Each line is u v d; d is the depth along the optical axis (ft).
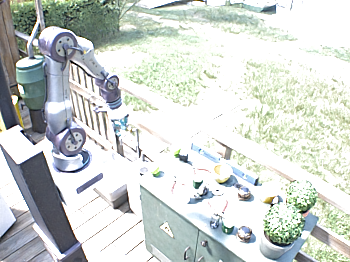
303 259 5.228
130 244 6.640
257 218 4.402
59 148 2.689
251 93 16.624
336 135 13.577
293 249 3.969
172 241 5.199
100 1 19.996
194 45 22.587
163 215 4.924
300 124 14.342
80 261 3.446
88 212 7.281
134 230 6.960
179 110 5.730
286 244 3.610
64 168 2.884
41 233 3.348
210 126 5.348
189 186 4.870
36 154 2.322
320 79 19.464
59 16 18.638
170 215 4.746
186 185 4.852
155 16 31.011
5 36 9.706
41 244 6.390
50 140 2.775
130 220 7.187
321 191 4.176
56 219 2.857
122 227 7.003
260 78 17.442
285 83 17.656
